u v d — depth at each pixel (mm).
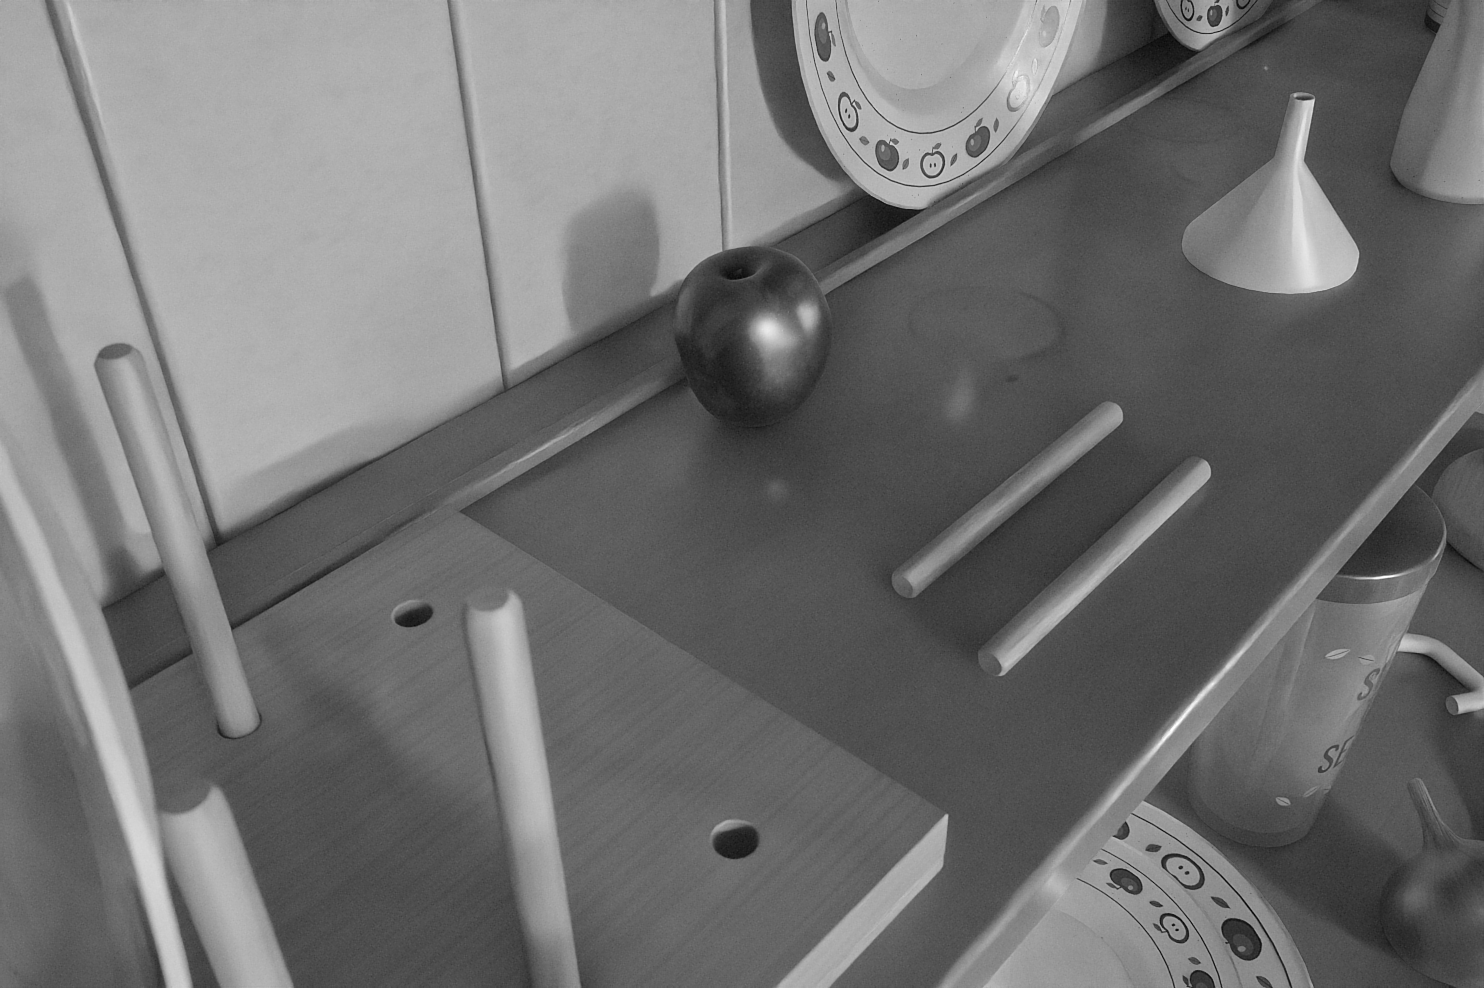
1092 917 684
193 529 291
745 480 428
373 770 313
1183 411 453
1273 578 386
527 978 270
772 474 431
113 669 166
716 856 292
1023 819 321
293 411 413
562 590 361
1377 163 602
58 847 190
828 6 493
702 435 449
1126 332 494
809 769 310
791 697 354
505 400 468
